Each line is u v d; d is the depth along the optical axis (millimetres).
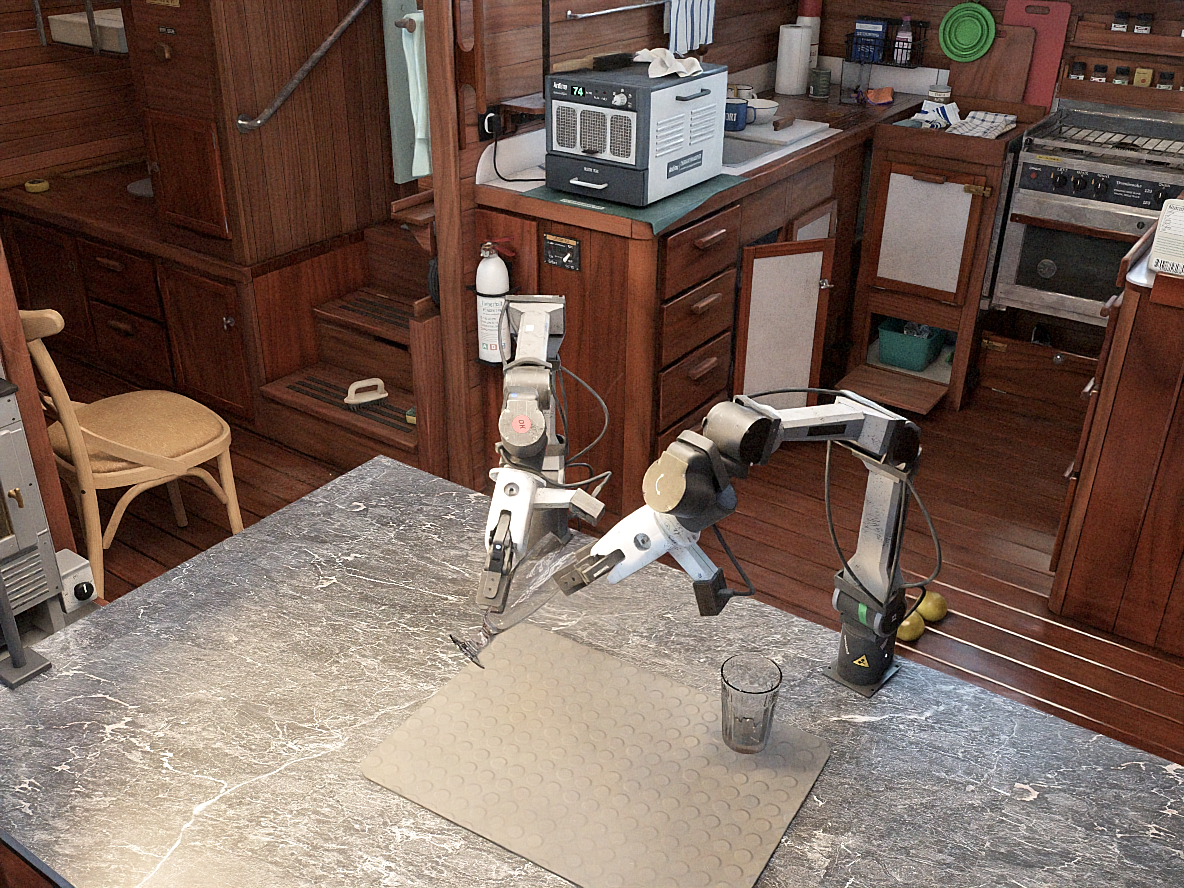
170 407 2902
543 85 3043
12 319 2229
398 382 3671
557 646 1659
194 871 1296
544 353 1566
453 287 3099
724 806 1387
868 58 4171
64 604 2249
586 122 2816
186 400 2962
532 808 1380
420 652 1650
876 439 1345
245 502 3407
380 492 2054
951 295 3837
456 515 1986
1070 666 2766
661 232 2810
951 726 1523
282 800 1393
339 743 1482
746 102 3530
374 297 3844
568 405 3160
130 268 3831
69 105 4390
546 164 2925
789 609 2959
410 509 2003
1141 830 1365
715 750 1472
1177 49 3629
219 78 3255
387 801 1393
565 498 1444
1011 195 3770
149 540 3217
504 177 3109
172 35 3305
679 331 3047
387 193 3936
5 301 2207
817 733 1508
